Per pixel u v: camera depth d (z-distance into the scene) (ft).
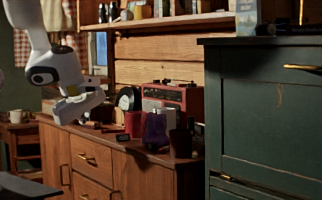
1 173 5.335
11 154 10.541
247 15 4.608
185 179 5.112
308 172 3.700
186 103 6.221
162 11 6.701
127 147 5.840
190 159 5.170
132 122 6.379
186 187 5.127
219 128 4.559
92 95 6.090
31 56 5.838
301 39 3.588
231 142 4.453
